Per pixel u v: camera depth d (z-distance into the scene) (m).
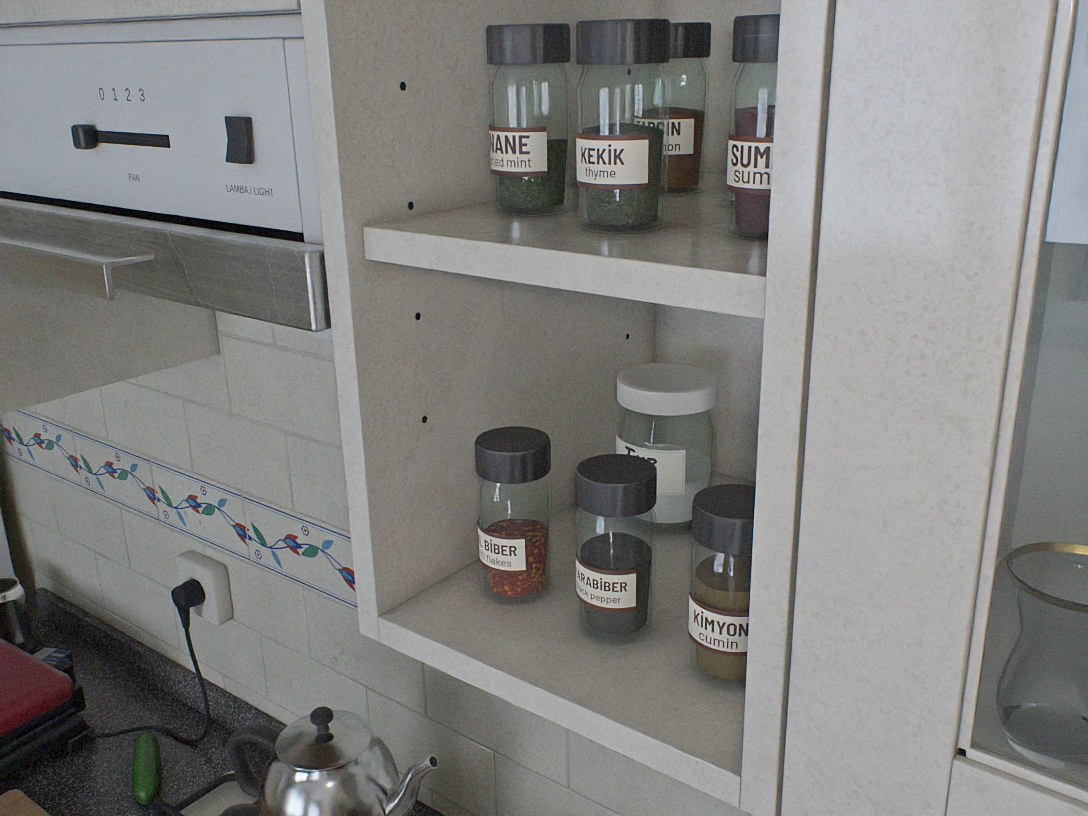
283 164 0.578
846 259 0.378
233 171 0.608
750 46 0.462
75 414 1.506
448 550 0.662
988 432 0.364
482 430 0.667
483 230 0.531
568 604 0.630
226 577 1.362
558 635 0.597
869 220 0.369
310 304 0.563
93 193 0.709
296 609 1.286
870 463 0.395
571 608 0.625
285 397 1.177
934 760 0.414
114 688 1.551
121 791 1.335
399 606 0.632
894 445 0.387
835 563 0.416
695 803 0.957
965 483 0.374
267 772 0.965
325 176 0.540
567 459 0.752
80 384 1.099
